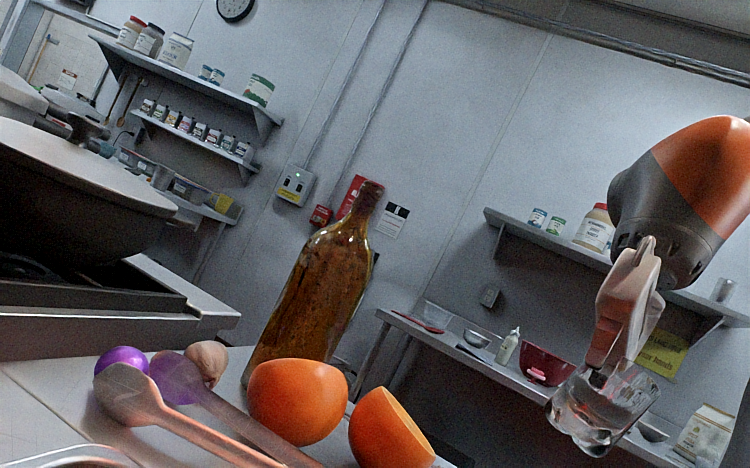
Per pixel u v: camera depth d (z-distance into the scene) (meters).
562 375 2.163
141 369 0.408
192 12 3.465
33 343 0.487
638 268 0.455
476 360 1.965
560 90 2.647
